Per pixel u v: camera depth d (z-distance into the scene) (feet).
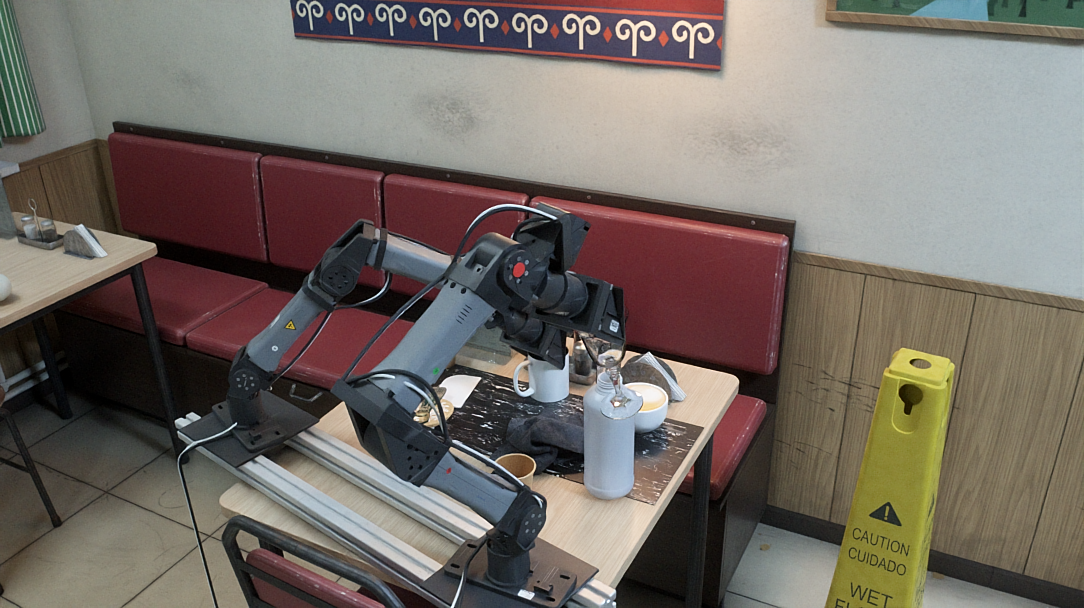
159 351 9.085
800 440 8.057
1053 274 6.506
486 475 3.965
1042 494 7.202
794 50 6.725
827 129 6.851
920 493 5.383
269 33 9.004
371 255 5.155
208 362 9.288
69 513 8.971
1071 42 5.859
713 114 7.223
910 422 5.279
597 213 7.828
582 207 7.905
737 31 6.864
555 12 7.464
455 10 7.886
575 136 7.883
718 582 7.292
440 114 8.446
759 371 7.616
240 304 9.543
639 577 7.679
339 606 4.387
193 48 9.574
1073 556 7.288
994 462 7.286
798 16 6.611
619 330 4.235
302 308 5.249
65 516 8.930
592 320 3.989
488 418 5.893
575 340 6.497
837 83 6.678
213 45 9.422
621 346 4.272
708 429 5.729
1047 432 6.980
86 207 11.001
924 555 5.786
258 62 9.227
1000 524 7.480
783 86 6.873
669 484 5.248
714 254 7.438
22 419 10.518
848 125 6.766
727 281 7.465
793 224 7.190
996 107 6.237
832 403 7.759
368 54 8.547
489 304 3.591
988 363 6.982
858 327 7.385
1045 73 6.006
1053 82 6.005
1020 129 6.221
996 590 7.730
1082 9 5.735
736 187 7.386
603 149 7.808
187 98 9.924
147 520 8.859
